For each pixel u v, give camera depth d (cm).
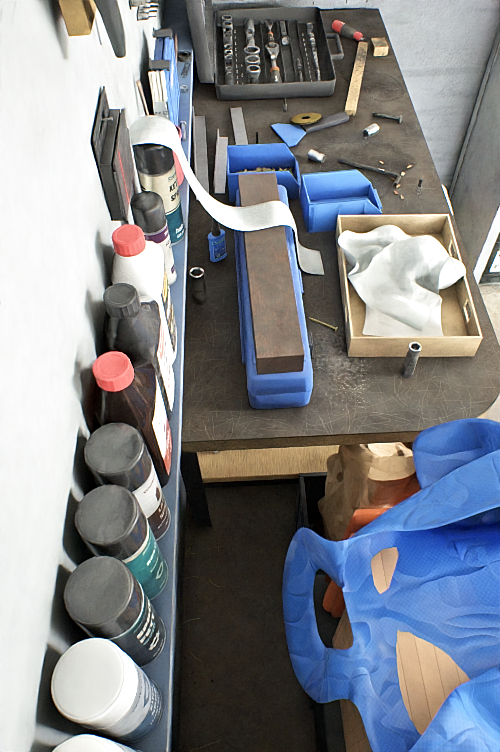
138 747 62.5
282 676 156.2
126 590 52.5
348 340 108.3
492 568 71.5
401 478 89.7
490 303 230.6
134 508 57.0
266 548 176.0
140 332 70.0
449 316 114.0
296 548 80.5
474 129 223.2
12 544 44.4
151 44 132.5
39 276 52.9
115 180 77.4
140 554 60.4
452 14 195.1
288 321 95.6
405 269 118.9
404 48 203.2
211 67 160.2
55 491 54.5
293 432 100.2
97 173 76.3
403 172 140.7
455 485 70.7
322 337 112.1
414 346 101.9
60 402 57.1
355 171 129.3
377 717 62.6
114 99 89.3
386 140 148.3
